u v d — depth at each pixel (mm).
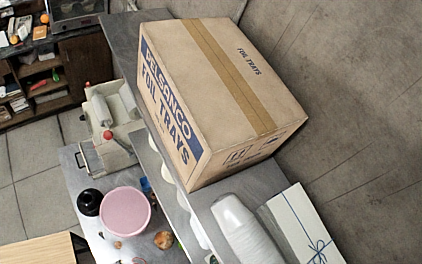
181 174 502
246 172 582
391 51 296
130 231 947
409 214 347
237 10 517
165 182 818
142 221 983
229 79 430
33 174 1809
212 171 437
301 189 547
